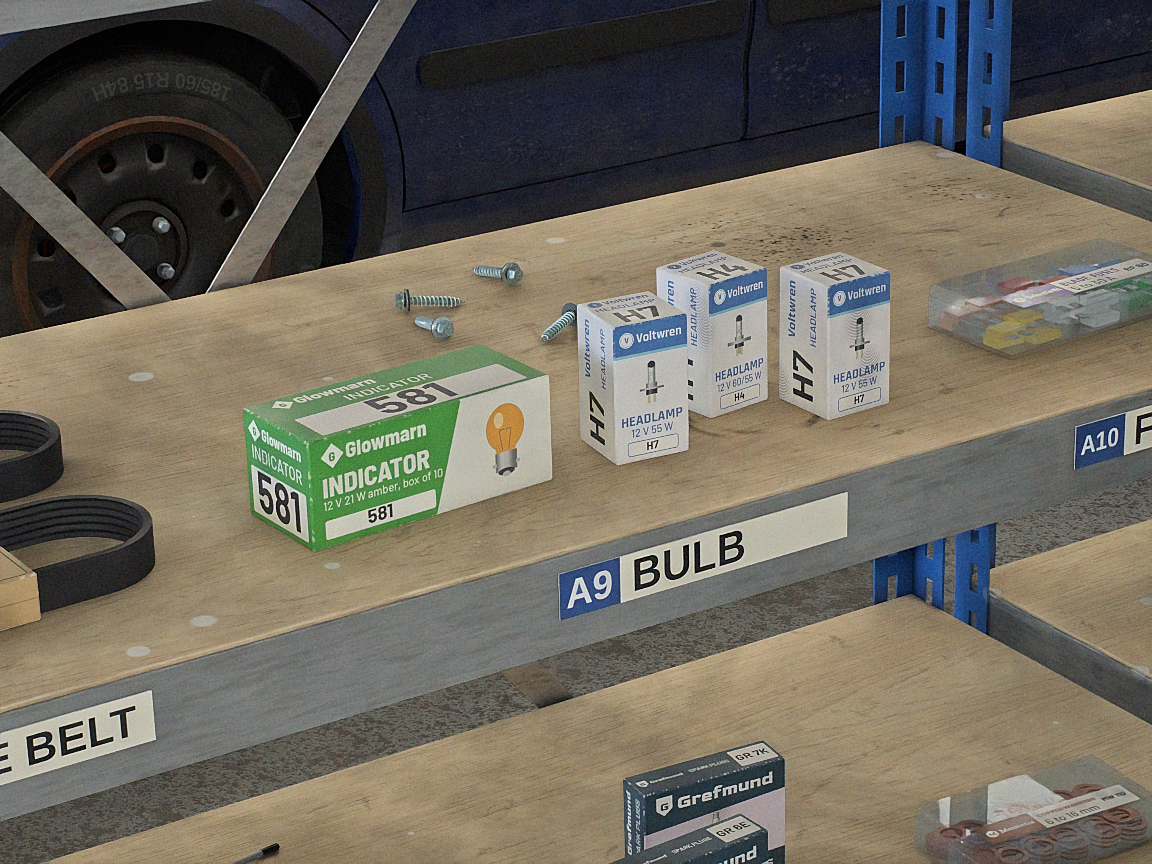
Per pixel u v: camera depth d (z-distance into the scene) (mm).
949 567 4314
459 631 1381
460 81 4454
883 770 1904
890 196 1907
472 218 4593
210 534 1430
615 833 1838
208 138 4284
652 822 1691
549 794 1886
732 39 4713
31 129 4125
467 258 1811
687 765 1715
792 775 1901
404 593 1362
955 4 1967
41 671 1295
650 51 4634
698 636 4121
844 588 4256
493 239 1845
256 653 1323
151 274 4336
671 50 4657
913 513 1515
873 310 1542
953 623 2104
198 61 4247
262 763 3806
